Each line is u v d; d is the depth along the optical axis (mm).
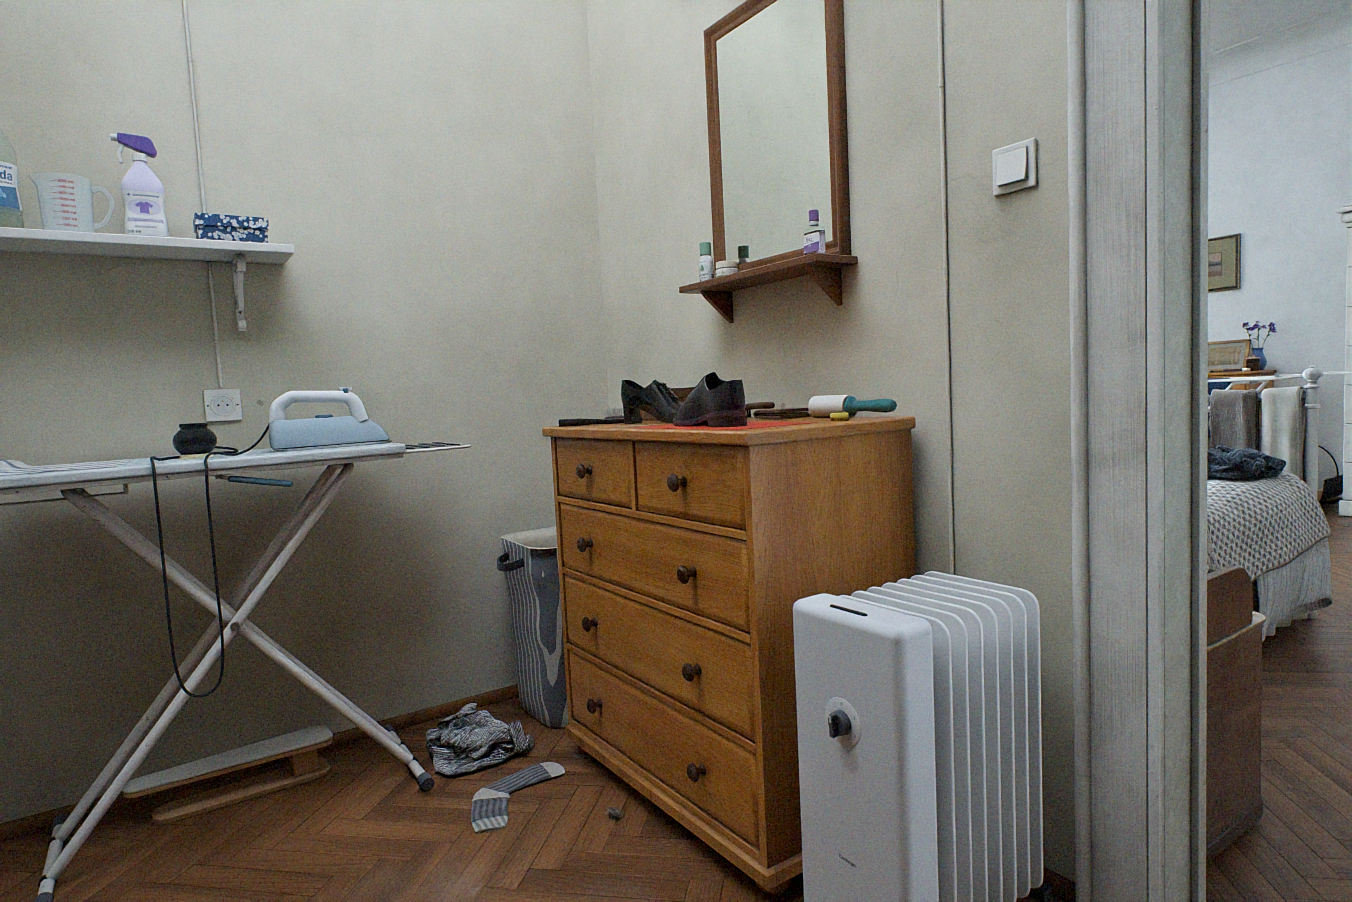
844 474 1499
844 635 1184
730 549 1432
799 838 1465
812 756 1268
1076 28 1257
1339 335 5173
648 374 2473
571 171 2592
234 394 2049
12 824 1821
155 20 1931
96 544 1901
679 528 1575
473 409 2429
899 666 1106
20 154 1794
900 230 1615
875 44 1627
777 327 1952
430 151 2325
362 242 2225
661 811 1792
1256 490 2565
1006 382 1445
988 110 1428
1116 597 1293
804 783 1290
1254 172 5487
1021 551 1448
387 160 2256
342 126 2184
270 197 2088
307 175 2138
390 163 2261
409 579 2335
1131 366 1242
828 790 1243
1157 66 1173
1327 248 5187
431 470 2361
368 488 2259
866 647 1149
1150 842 1279
